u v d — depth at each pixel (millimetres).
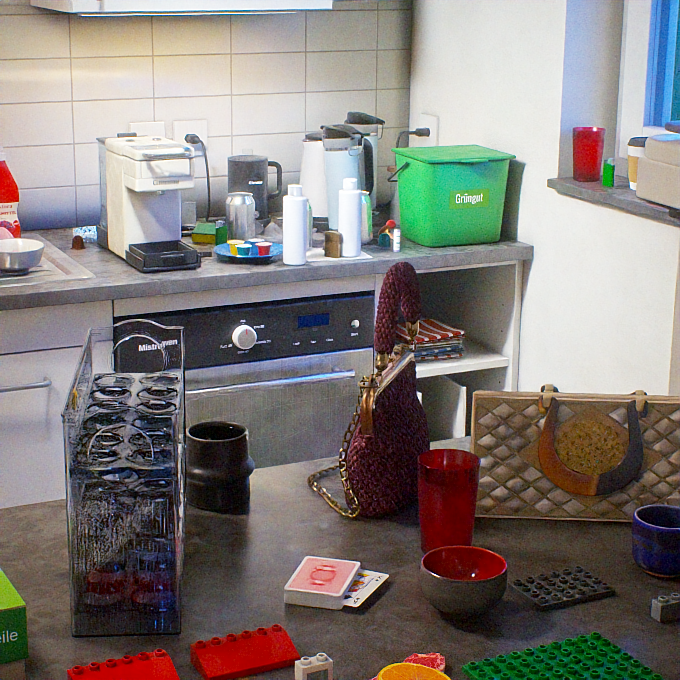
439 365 3391
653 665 1419
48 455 2997
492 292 3492
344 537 1712
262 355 3141
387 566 1635
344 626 1492
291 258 3105
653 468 1755
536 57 3254
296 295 3154
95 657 1422
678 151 1920
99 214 3514
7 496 2980
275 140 3665
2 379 2914
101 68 3428
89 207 3499
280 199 3711
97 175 3488
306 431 3240
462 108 3568
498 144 3436
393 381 1795
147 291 2959
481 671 1386
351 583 1567
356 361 3252
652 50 3110
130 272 3037
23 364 2926
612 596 1566
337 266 3134
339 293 3199
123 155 3070
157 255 3026
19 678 1367
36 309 2909
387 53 3741
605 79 3221
